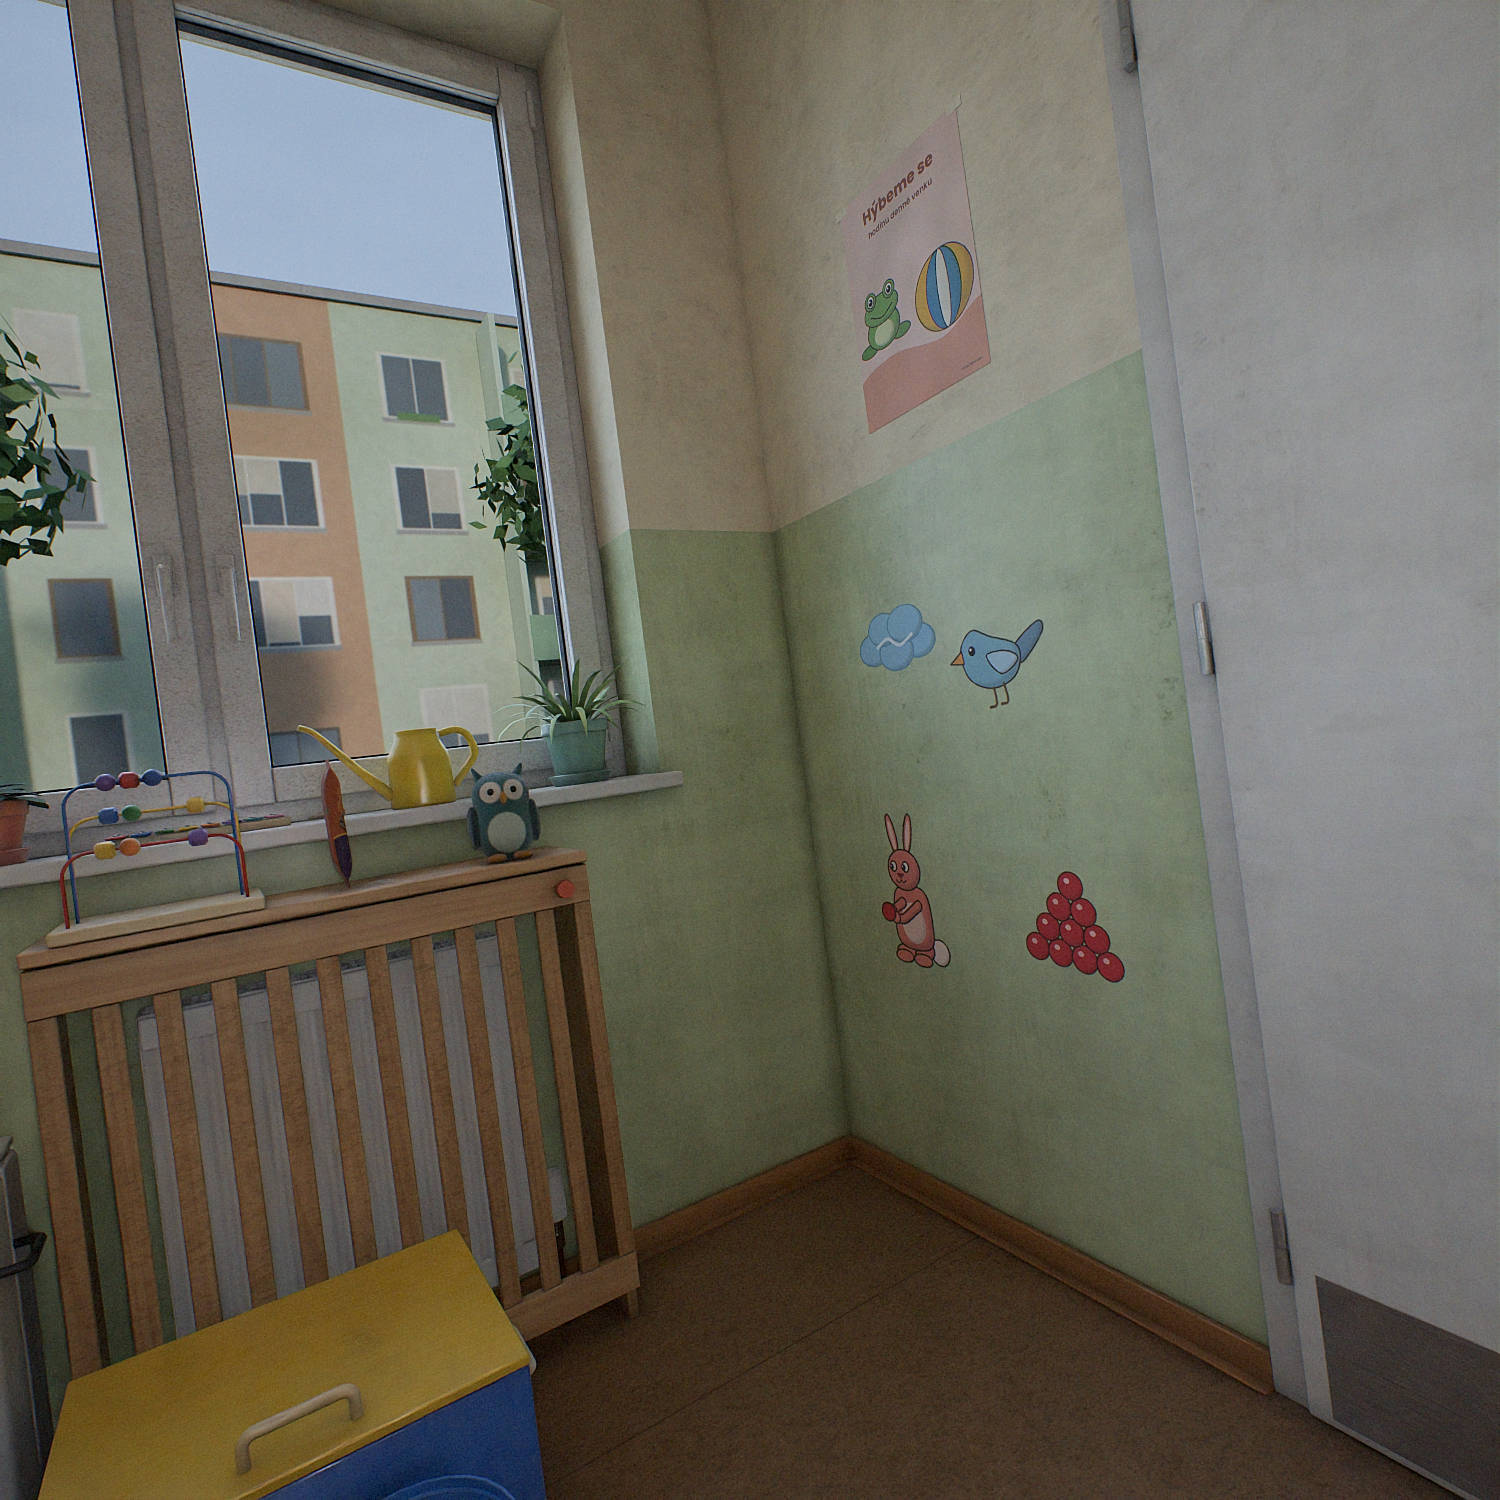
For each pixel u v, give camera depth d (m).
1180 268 1.076
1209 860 1.144
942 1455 1.114
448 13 1.713
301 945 1.223
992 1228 1.564
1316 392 0.964
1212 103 1.023
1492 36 0.808
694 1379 1.305
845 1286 1.477
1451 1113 0.930
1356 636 0.957
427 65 1.730
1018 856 1.434
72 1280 1.071
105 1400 0.955
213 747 1.482
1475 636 0.868
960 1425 1.158
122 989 1.114
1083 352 1.232
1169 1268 1.277
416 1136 1.337
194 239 1.498
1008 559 1.385
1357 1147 1.014
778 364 1.843
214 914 1.161
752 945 1.829
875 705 1.698
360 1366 0.957
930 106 1.418
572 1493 1.129
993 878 1.486
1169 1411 1.137
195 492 1.475
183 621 1.453
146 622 1.456
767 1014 1.837
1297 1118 1.069
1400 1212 0.983
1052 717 1.346
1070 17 1.193
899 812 1.672
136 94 1.486
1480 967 0.894
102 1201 1.239
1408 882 0.941
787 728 1.912
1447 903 0.913
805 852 1.915
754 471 1.911
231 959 1.178
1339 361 0.942
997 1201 1.563
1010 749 1.424
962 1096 1.610
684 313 1.844
